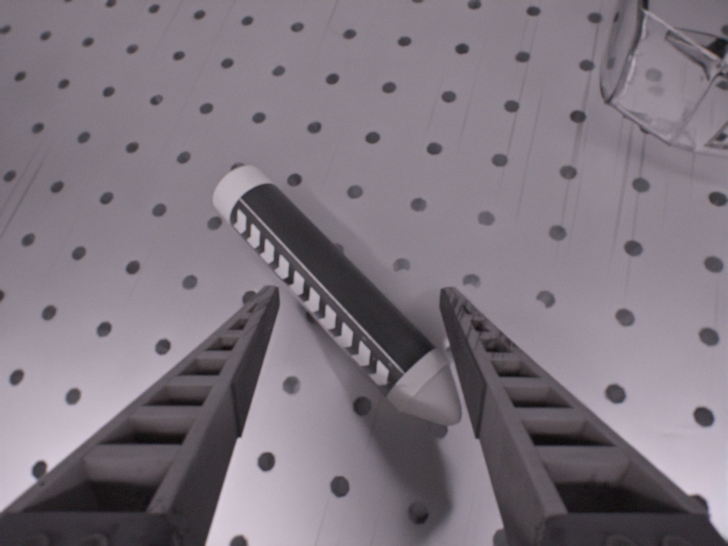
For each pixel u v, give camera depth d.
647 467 0.077
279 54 0.209
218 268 0.177
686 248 0.158
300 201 0.182
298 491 0.147
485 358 0.111
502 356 0.112
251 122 0.198
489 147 0.180
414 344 0.138
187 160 0.203
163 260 0.181
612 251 0.161
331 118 0.194
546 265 0.162
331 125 0.192
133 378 0.166
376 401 0.154
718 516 0.132
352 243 0.174
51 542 0.063
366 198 0.179
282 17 0.216
